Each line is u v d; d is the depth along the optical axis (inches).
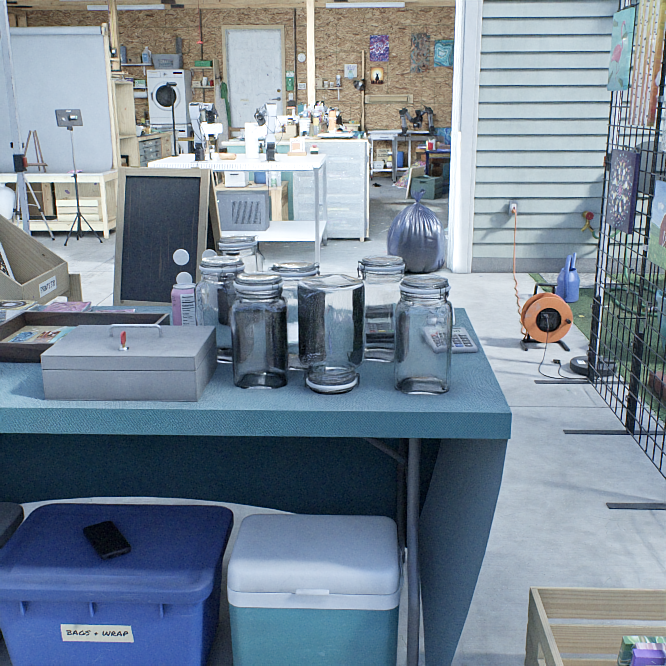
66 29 302.36
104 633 69.30
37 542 74.27
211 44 528.14
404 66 527.13
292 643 68.52
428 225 239.06
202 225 173.21
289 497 92.05
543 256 242.92
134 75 535.50
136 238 177.31
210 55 530.07
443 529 73.88
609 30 224.73
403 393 61.32
